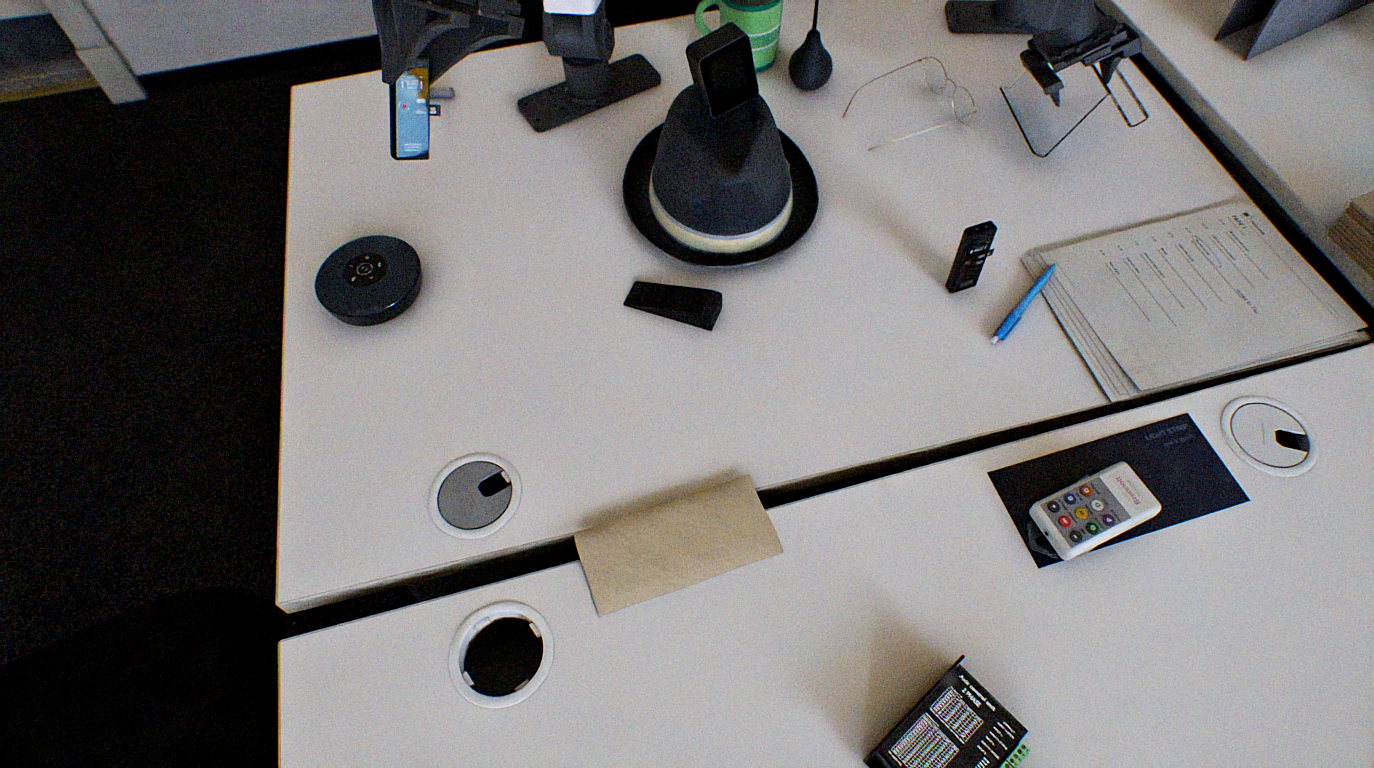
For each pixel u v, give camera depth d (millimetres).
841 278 998
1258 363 910
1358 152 1053
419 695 743
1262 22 1204
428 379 937
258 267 2007
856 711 725
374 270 977
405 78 784
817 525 820
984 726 682
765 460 869
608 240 1042
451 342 964
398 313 979
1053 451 855
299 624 1529
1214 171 1078
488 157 1131
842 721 721
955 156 1106
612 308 984
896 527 816
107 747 952
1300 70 1144
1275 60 1157
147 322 1926
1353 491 821
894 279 995
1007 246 1018
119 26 2218
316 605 820
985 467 848
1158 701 721
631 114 1170
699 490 853
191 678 993
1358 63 1149
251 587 1570
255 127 2288
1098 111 1147
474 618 778
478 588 795
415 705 739
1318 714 711
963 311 966
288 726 732
